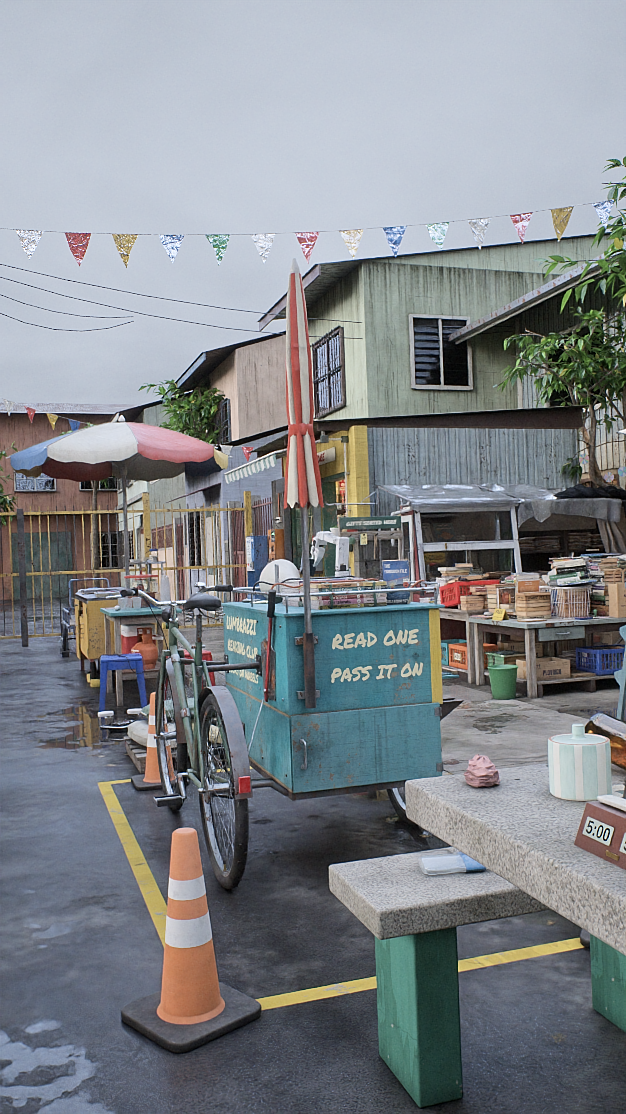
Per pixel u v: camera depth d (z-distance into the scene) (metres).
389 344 13.593
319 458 10.929
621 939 1.070
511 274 14.240
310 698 3.196
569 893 1.168
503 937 2.680
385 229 6.231
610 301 11.980
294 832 3.776
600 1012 2.215
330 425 9.936
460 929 2.748
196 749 3.588
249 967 2.546
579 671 7.308
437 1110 1.863
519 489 10.621
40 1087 1.998
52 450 7.561
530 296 11.686
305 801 4.247
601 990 2.208
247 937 2.748
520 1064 2.017
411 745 3.358
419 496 9.479
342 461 10.224
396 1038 1.970
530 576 7.422
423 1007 1.872
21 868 3.453
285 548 12.150
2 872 3.416
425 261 13.789
